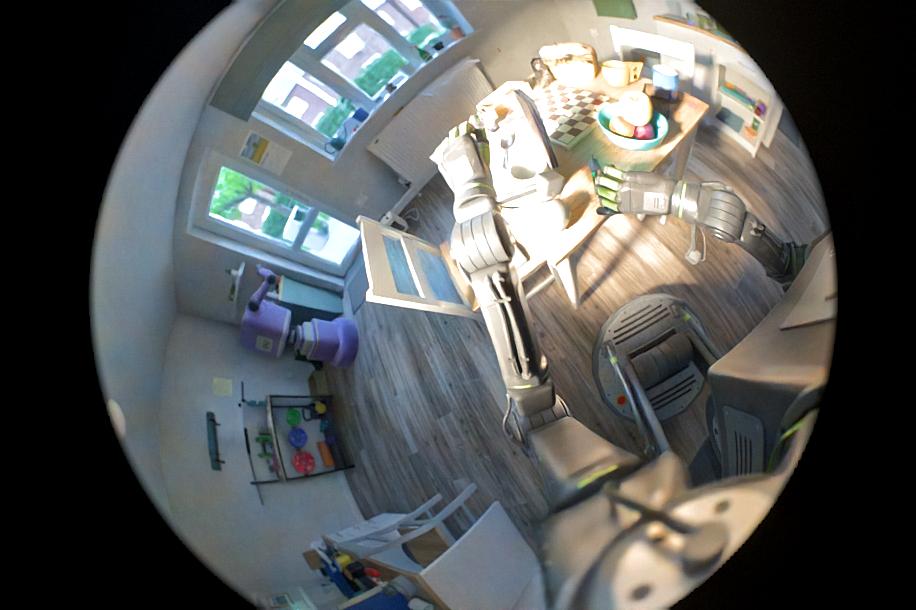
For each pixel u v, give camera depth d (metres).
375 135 1.363
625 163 0.327
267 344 1.326
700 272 0.627
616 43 0.310
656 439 0.314
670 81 0.180
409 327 1.618
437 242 1.667
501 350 0.255
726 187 0.114
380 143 1.376
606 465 0.088
